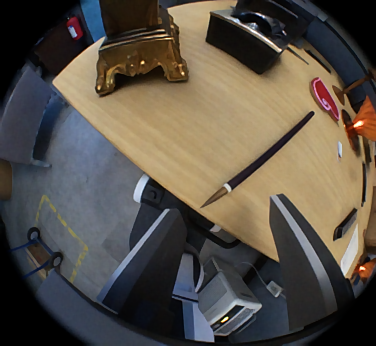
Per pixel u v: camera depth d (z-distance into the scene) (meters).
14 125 0.280
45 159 0.794
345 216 0.131
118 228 0.862
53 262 0.556
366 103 0.088
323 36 0.148
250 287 0.801
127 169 0.926
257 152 0.113
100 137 0.917
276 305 0.494
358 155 0.162
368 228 0.151
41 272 0.420
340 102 0.170
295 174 0.118
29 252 0.420
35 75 0.313
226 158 0.108
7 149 0.248
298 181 0.117
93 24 0.562
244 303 0.430
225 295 0.504
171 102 0.107
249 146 0.112
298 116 0.129
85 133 0.897
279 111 0.124
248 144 0.112
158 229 0.056
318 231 0.117
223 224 0.101
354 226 0.138
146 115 0.103
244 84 0.121
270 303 0.542
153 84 0.107
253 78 0.125
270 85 0.128
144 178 0.767
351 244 0.133
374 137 0.093
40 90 0.446
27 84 0.271
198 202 0.101
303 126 0.129
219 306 0.462
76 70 0.096
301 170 0.120
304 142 0.125
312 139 0.129
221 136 0.110
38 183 0.750
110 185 0.892
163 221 0.062
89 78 0.098
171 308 0.184
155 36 0.066
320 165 0.127
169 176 0.100
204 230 0.182
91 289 0.716
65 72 0.093
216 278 0.671
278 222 0.050
